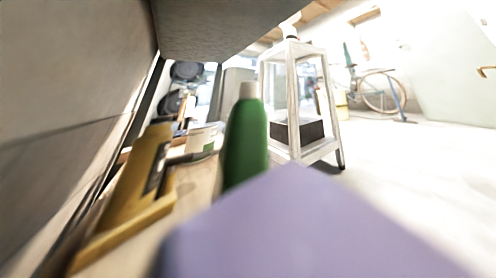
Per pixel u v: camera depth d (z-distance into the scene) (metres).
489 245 0.411
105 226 0.260
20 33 0.156
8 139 0.188
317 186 0.153
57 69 0.207
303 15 3.964
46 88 0.203
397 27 2.017
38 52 0.177
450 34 1.605
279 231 0.109
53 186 0.303
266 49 5.560
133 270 0.217
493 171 0.708
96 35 0.257
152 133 0.319
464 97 1.449
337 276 0.085
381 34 2.634
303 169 0.186
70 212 0.449
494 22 0.708
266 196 0.144
